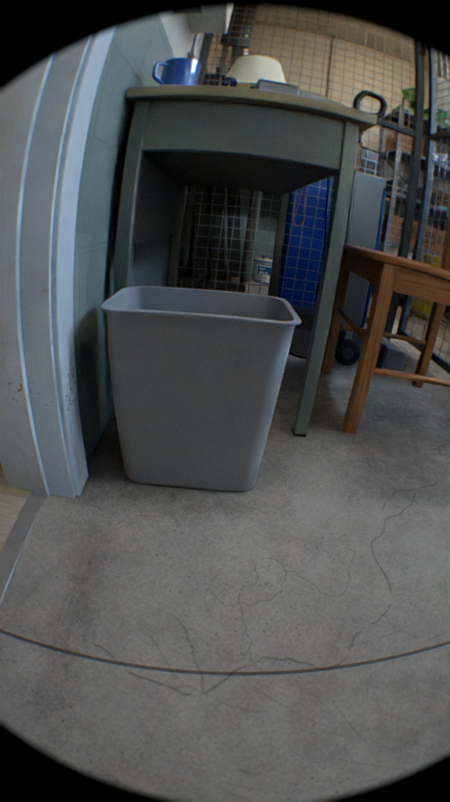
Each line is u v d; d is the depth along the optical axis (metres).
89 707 0.281
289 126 0.555
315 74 2.199
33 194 0.359
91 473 0.668
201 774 0.227
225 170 0.829
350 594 0.495
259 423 0.605
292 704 0.329
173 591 0.472
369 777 0.218
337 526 0.629
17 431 0.516
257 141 0.571
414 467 0.817
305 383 0.818
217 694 0.336
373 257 0.746
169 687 0.335
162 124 0.538
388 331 1.718
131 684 0.327
